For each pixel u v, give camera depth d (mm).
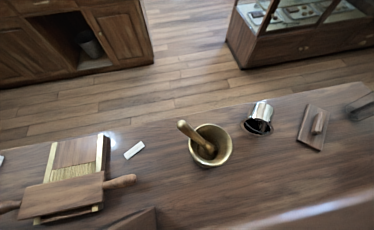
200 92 1622
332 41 1554
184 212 356
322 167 393
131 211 360
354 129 440
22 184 398
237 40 1662
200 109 1519
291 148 420
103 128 1453
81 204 328
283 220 111
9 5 1061
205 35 2093
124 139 449
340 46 1640
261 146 425
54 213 353
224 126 459
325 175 384
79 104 1599
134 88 1679
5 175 410
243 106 491
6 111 1587
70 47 1656
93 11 1196
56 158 403
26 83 1732
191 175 395
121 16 1270
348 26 1403
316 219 110
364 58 1782
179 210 358
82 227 348
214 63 1825
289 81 1654
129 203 368
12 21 1147
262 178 385
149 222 294
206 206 360
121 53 1584
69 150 412
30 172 412
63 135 1431
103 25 1304
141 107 1555
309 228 108
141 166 410
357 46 1702
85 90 1689
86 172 382
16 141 1418
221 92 1613
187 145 434
